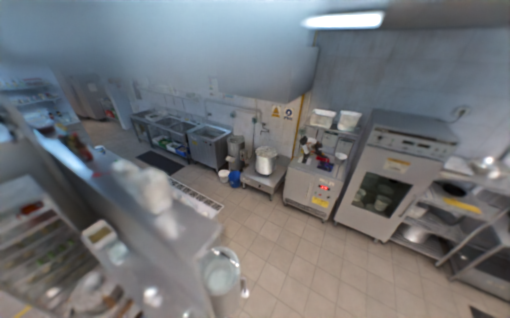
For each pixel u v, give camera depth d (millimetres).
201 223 1021
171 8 92
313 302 1992
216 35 123
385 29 1954
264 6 161
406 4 917
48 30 137
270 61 202
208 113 3941
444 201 2037
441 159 1730
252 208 3125
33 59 189
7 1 153
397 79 2092
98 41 108
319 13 1121
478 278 2072
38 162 1595
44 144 1692
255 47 168
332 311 1928
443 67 1860
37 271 1431
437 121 1993
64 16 115
